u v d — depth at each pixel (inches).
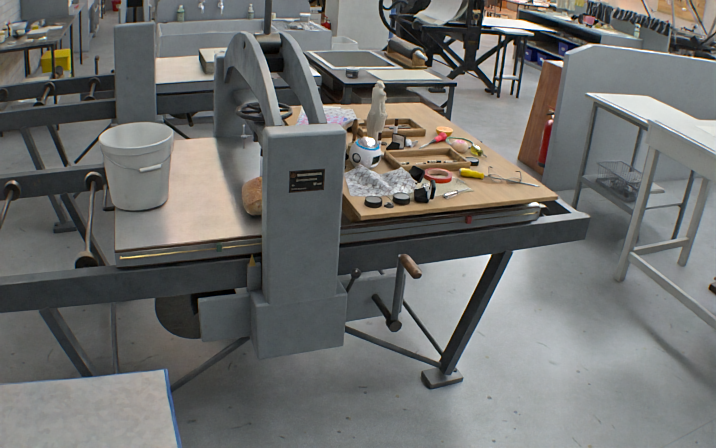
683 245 141.91
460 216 87.62
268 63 84.26
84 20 318.45
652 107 151.59
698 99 192.23
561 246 150.51
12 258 122.25
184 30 219.60
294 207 71.82
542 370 105.79
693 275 141.32
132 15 148.17
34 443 49.80
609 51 167.47
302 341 81.39
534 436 90.39
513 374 104.49
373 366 104.32
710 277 140.88
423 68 159.65
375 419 92.46
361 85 139.80
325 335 82.38
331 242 75.96
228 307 78.72
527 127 201.41
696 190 198.41
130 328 106.41
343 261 83.32
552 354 110.22
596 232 159.58
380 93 89.81
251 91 108.36
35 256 124.31
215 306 77.91
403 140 97.46
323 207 73.29
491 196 84.82
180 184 88.78
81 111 126.43
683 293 117.14
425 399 97.50
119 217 77.75
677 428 91.28
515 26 286.99
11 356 93.48
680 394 99.57
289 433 88.01
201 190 87.44
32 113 121.63
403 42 164.21
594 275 138.31
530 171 196.98
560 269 139.84
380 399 96.80
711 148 105.82
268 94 72.05
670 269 143.45
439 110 151.23
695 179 209.23
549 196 86.77
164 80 133.47
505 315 121.28
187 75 138.45
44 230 135.31
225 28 225.49
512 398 98.65
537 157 196.56
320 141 69.22
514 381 102.74
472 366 106.04
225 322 79.61
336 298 80.17
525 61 372.37
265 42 83.66
